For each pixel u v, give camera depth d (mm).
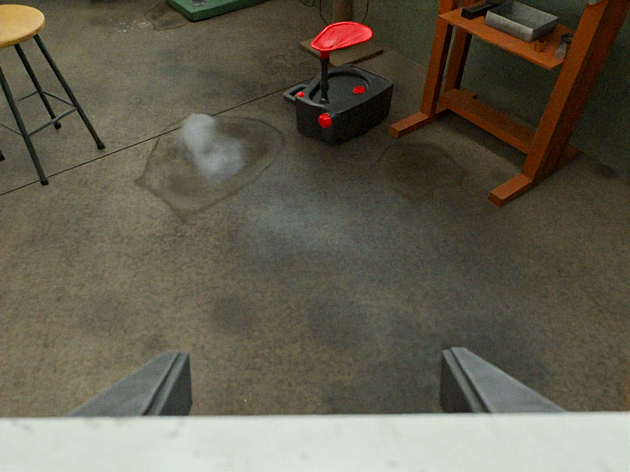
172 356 109
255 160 2085
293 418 56
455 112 2176
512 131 2016
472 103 2158
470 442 52
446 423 55
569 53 1622
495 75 2340
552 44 1733
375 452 51
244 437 53
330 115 2038
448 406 108
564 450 51
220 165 2059
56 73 1859
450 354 111
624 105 1933
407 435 53
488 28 1814
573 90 1687
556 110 1748
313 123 2139
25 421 56
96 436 53
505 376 100
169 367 104
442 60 2070
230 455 50
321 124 2059
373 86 2183
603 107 2002
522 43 1735
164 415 94
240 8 3147
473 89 2477
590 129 2086
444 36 1992
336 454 50
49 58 1816
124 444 52
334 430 54
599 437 53
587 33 1549
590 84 1753
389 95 2226
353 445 52
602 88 1972
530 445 51
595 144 2098
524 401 91
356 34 2046
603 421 55
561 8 1961
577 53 1601
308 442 52
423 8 2502
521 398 92
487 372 102
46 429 54
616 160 2056
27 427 55
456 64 2181
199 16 3003
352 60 2643
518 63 2217
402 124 2216
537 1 2025
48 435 53
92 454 50
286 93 2165
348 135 2168
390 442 52
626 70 1871
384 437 53
